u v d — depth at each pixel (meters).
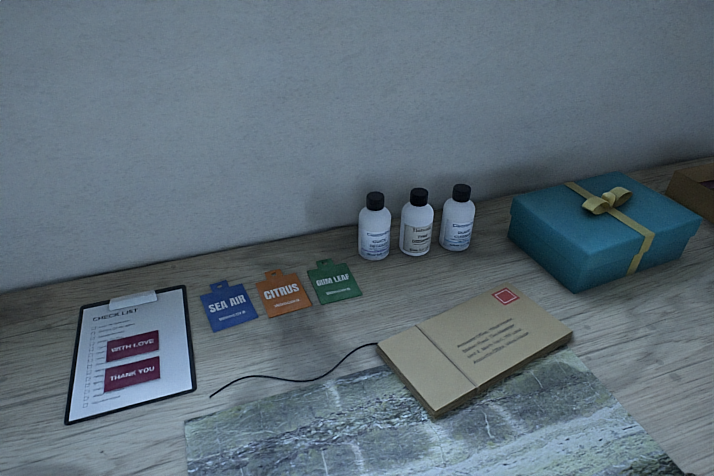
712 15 0.846
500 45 0.742
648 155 0.994
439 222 0.837
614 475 0.480
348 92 0.703
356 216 0.833
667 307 0.672
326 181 0.774
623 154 0.968
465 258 0.757
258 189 0.742
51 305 0.670
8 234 0.656
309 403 0.544
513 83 0.789
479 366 0.570
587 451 0.500
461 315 0.636
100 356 0.595
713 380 0.575
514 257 0.760
